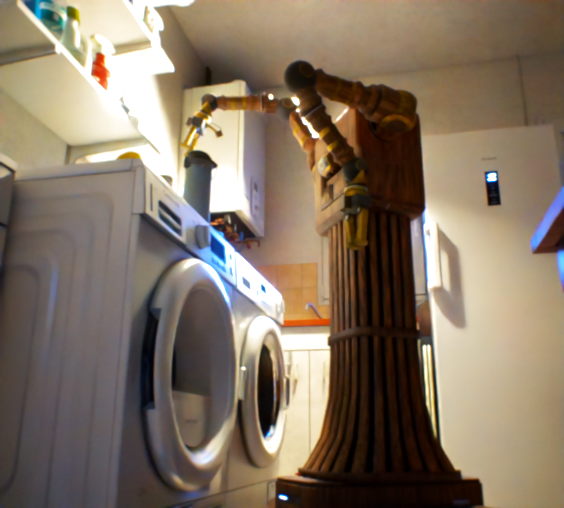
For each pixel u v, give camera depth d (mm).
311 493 1461
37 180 1226
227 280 1644
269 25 3276
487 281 2518
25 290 1161
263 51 3498
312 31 3324
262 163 3445
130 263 1122
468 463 2333
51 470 1038
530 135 2661
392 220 1779
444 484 1581
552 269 2474
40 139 1964
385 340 1657
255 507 1809
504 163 2650
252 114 3288
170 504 1207
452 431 2379
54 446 1050
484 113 3487
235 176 3023
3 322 1151
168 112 3039
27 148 1894
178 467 1155
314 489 1460
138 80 2717
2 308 1160
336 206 1851
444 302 2532
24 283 1166
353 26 3282
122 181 1179
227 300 1512
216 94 3193
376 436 1555
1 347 1136
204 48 3472
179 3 2502
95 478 1016
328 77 1637
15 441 1073
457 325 2493
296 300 3402
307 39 3391
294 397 2672
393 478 1506
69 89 1760
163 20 3047
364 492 1490
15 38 1535
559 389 2338
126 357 1069
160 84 2960
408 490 1536
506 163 2648
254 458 1744
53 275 1152
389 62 3597
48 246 1178
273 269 3488
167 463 1134
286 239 3532
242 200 2989
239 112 3136
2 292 1171
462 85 3570
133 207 1156
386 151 1804
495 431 2345
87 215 1179
